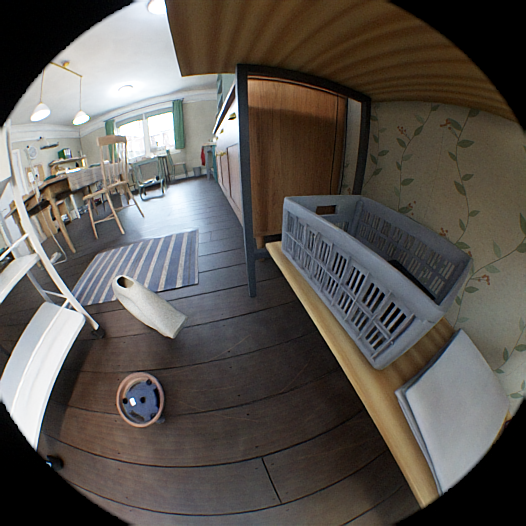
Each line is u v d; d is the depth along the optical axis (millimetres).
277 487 155
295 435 269
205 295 658
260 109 410
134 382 322
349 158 560
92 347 401
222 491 141
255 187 578
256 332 524
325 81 262
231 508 101
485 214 159
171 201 1966
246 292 671
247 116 295
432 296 277
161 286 688
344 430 260
